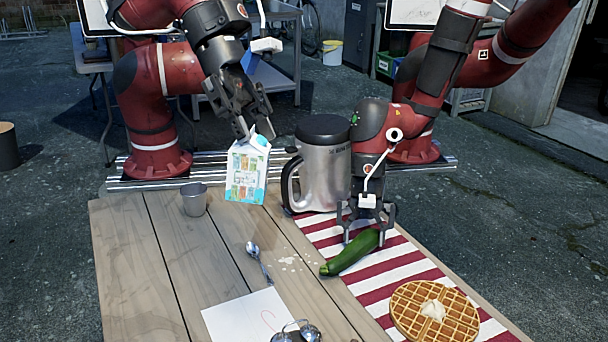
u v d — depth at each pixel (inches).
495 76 46.06
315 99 166.41
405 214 98.89
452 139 135.57
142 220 45.86
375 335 33.18
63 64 204.08
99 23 43.26
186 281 38.00
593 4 127.87
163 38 115.04
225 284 37.74
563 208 102.06
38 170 114.47
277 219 46.39
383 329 33.70
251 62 25.99
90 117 147.20
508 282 79.96
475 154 126.55
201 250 41.71
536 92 140.16
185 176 50.52
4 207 99.12
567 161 123.94
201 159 55.69
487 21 139.35
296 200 49.74
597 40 191.12
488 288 78.52
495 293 77.45
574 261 85.46
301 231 44.59
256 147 25.59
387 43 195.51
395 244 42.73
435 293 36.03
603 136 139.17
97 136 133.78
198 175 51.25
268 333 33.14
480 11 34.86
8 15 270.38
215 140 132.47
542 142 134.76
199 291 36.97
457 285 38.03
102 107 155.63
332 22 242.91
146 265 39.72
